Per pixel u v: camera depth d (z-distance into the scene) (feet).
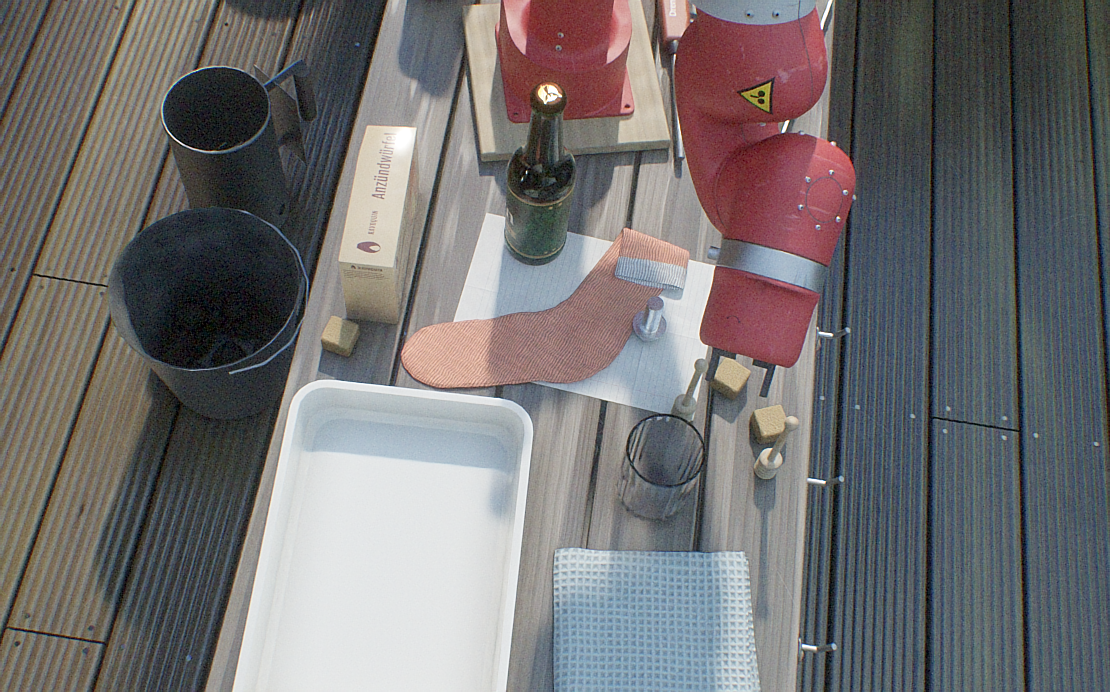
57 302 7.031
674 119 4.387
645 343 4.032
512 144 4.280
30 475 6.587
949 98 8.066
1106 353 7.329
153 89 7.705
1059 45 8.327
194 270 6.712
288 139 7.240
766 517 3.799
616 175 4.311
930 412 7.104
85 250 7.186
